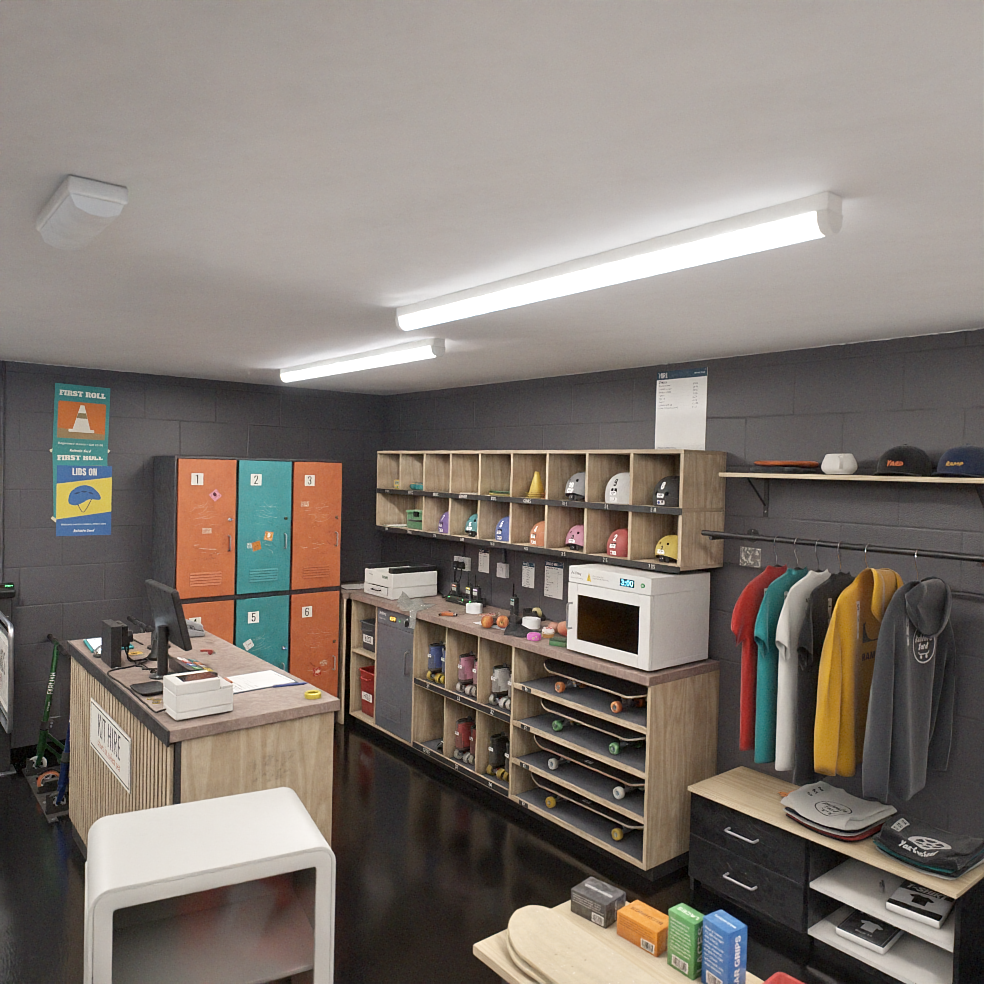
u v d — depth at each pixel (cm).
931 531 292.5
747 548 353.1
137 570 489.6
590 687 398.9
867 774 254.0
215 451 517.9
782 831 297.7
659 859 340.0
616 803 351.7
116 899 162.4
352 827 381.2
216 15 96.2
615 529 400.4
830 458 303.2
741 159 136.0
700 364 373.4
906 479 275.7
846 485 317.8
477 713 428.1
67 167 147.6
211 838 184.6
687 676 348.4
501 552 488.2
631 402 406.6
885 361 306.0
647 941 186.7
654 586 337.3
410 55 104.4
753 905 307.2
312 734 277.6
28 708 454.3
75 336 350.4
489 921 304.8
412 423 567.7
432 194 157.2
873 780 252.4
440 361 402.8
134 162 144.3
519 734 405.9
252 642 491.3
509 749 414.8
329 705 280.3
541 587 459.4
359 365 379.0
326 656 524.3
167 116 124.7
